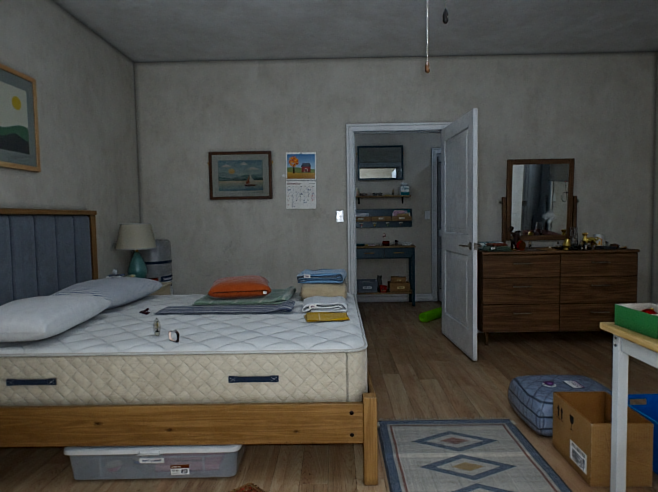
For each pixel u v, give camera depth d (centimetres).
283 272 453.9
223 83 443.7
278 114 444.9
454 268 409.8
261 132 446.1
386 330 471.2
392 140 614.6
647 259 449.6
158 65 443.3
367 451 199.1
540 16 354.7
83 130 352.4
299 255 452.7
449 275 425.3
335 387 201.6
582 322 404.0
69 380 202.7
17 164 275.3
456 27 372.8
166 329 238.3
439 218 616.8
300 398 202.0
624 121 442.0
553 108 441.9
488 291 403.3
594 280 401.8
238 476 209.0
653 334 161.4
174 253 453.9
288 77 442.7
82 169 350.2
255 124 445.7
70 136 335.0
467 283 377.3
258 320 256.7
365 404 197.9
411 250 590.7
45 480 208.4
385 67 441.3
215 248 453.2
